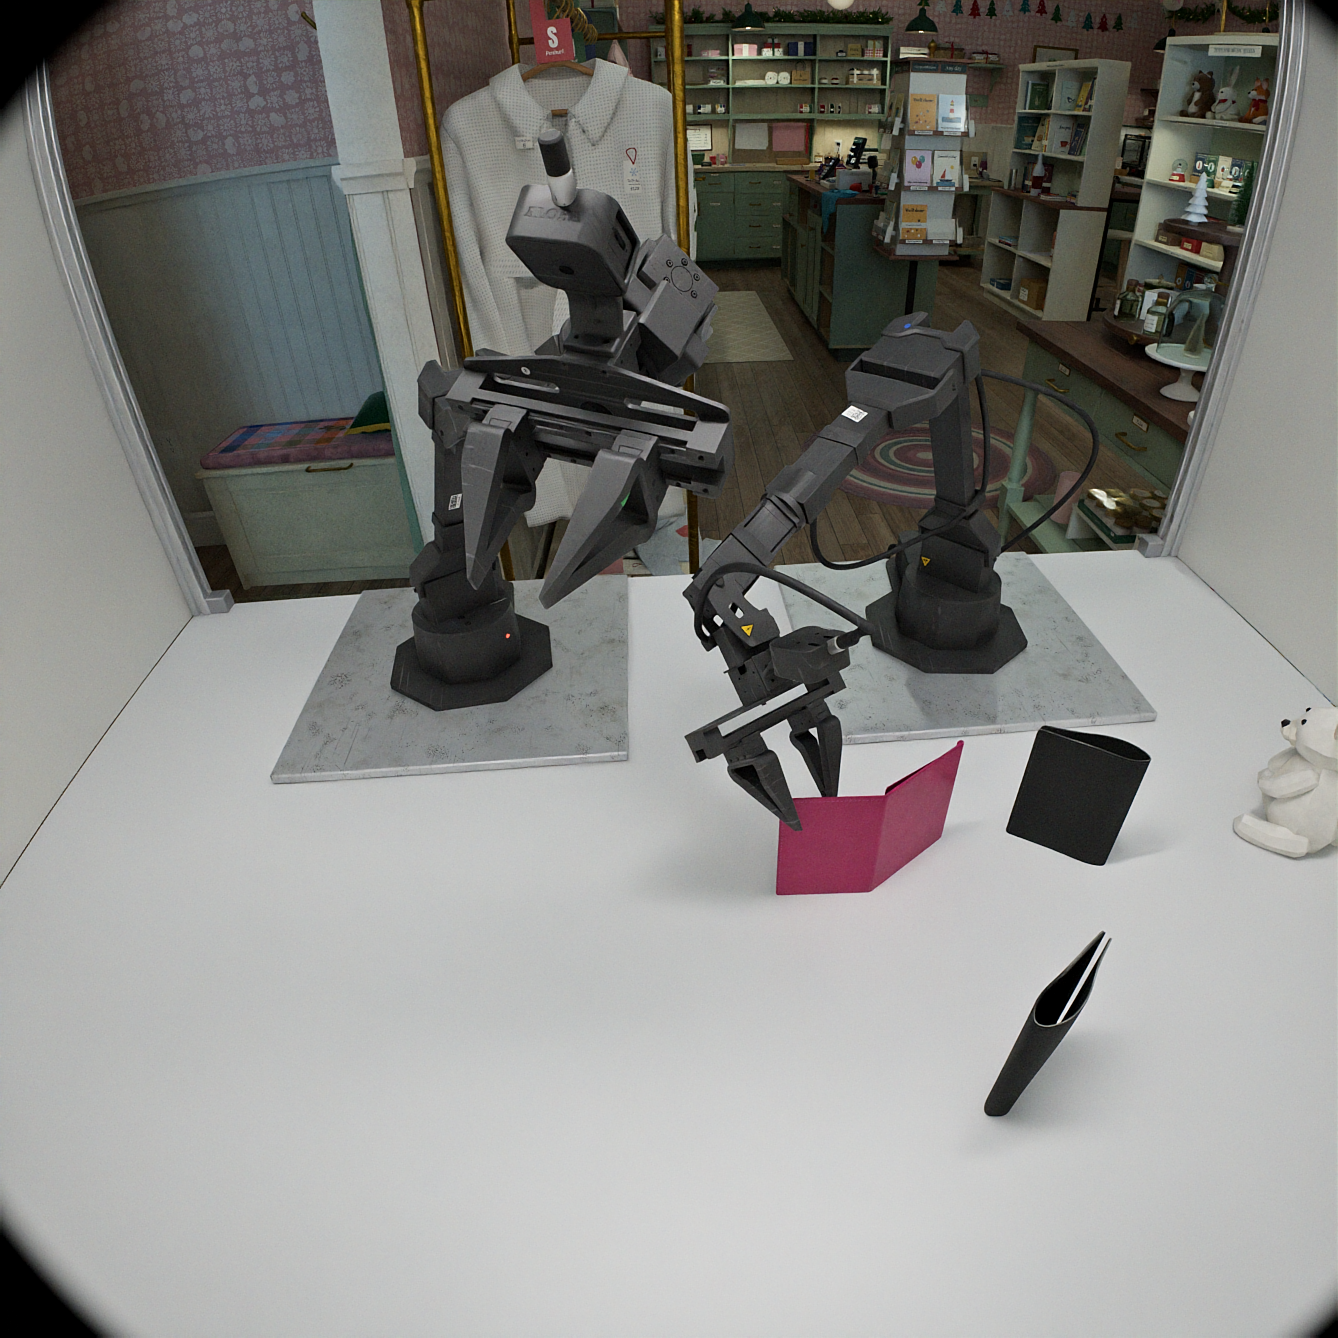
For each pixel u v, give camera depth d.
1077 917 0.704
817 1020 0.633
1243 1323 0.428
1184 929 0.686
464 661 0.955
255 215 2.288
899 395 0.703
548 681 0.986
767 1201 0.522
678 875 0.755
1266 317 0.986
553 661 1.021
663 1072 0.600
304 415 2.689
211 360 2.546
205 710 0.973
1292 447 0.970
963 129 3.496
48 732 0.835
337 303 2.472
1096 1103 0.565
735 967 0.674
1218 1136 0.536
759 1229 0.507
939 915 0.712
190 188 2.209
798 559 2.743
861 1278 0.479
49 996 0.638
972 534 0.928
